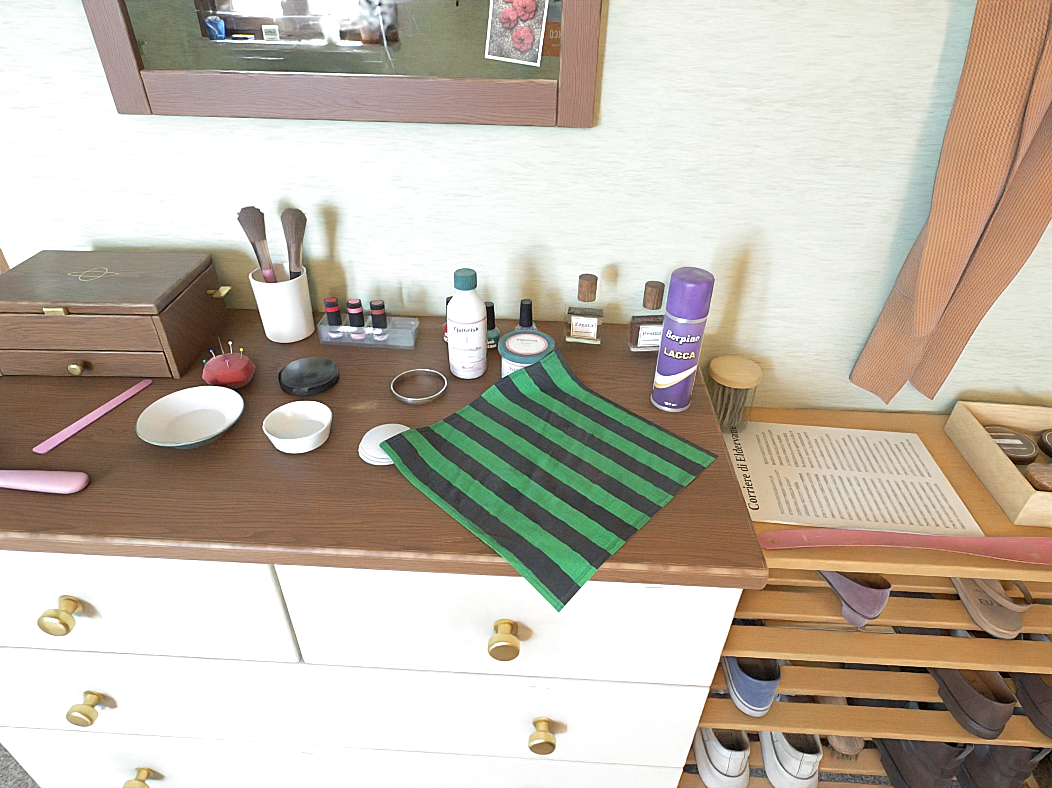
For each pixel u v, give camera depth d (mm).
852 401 1003
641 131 791
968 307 838
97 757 838
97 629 670
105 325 739
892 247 859
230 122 809
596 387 783
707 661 648
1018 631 872
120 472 638
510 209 855
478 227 872
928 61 732
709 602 595
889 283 888
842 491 831
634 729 730
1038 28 612
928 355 902
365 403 746
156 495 612
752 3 709
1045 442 892
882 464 878
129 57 752
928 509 806
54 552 579
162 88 770
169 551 569
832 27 718
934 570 737
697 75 752
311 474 641
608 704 703
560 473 647
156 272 795
